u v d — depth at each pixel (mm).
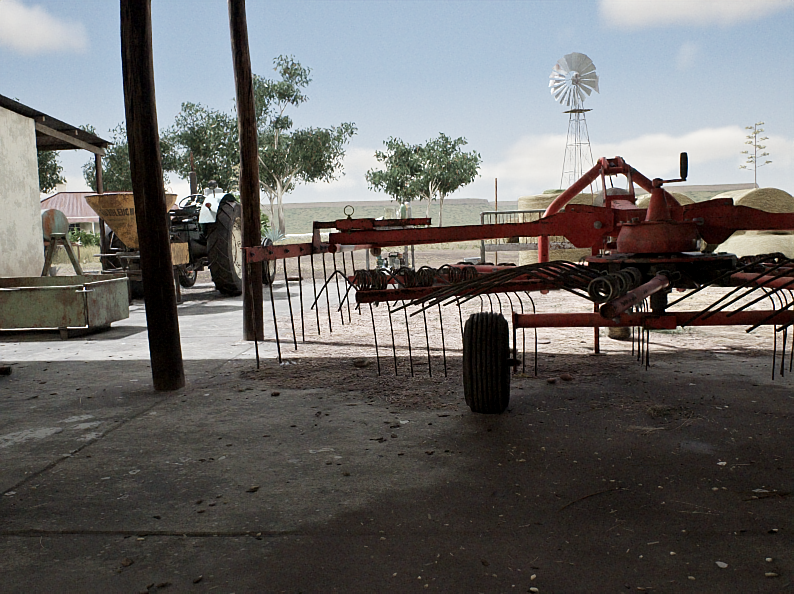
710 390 3200
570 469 2237
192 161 10581
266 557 1703
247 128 5061
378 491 2110
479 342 2774
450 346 4654
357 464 2363
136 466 2423
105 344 5318
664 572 1557
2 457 2578
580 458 2338
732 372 3560
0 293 5714
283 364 4195
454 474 2232
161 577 1620
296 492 2126
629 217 2992
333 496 2083
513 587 1517
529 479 2162
